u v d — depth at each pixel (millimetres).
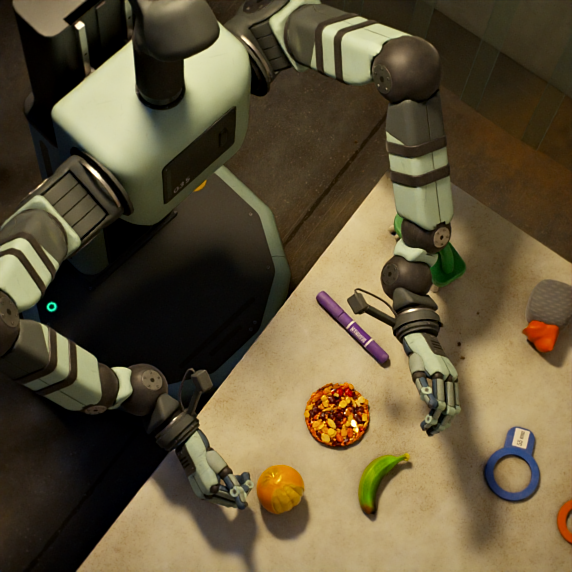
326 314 2153
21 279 1841
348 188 3181
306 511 2056
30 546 2890
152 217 2176
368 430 2100
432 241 2001
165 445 1984
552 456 2103
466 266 2191
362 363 2132
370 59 1943
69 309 2795
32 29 1967
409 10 3334
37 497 2923
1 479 2930
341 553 2040
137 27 1886
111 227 2664
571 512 2078
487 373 2138
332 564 2034
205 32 1748
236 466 2071
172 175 2095
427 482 2080
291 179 3180
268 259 2852
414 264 2013
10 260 1839
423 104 1935
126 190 2061
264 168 3185
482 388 2130
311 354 2132
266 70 2118
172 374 2765
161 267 2833
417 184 1963
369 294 1998
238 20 2119
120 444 2967
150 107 2032
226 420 2092
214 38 1761
